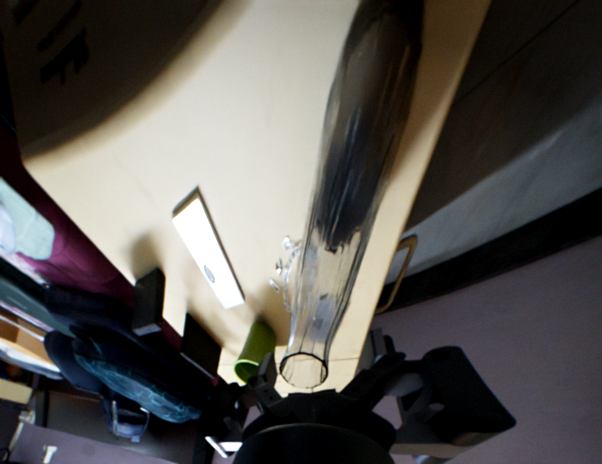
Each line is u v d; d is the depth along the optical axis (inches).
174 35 7.99
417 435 2.78
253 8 7.04
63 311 22.15
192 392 30.18
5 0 11.90
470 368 2.91
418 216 23.32
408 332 26.58
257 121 7.97
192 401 30.22
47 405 61.63
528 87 19.29
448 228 23.96
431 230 24.05
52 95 10.87
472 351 23.85
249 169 8.68
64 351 28.59
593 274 22.22
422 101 7.29
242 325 15.21
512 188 22.32
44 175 11.98
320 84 7.33
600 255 22.35
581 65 19.03
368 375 3.18
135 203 11.00
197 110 8.29
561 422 21.02
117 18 9.07
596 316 21.64
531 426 21.47
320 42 7.03
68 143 10.62
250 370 17.01
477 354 23.66
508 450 21.67
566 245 22.84
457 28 6.76
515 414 21.91
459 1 6.61
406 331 26.69
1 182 15.35
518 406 21.94
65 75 10.44
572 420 20.87
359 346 14.46
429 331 25.70
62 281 21.70
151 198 10.55
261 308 13.29
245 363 16.37
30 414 68.15
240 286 12.35
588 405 20.79
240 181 8.97
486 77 18.95
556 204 23.33
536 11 17.87
